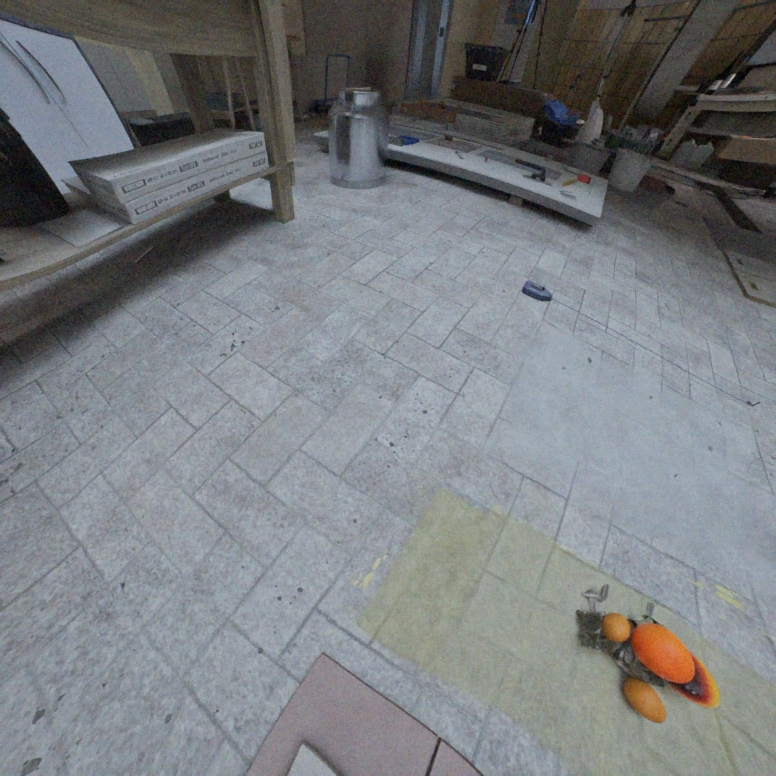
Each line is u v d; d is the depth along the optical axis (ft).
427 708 1.430
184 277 3.610
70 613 1.521
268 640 1.581
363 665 1.550
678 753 1.392
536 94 9.873
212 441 2.339
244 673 1.457
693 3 12.538
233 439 2.369
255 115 8.435
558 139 10.425
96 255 3.908
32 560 1.659
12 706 1.334
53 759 1.252
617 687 1.512
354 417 2.583
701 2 10.982
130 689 1.362
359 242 4.297
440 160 5.835
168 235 4.222
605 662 1.584
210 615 1.618
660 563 1.957
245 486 2.155
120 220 2.791
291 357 2.922
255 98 9.162
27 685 1.366
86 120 4.250
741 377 3.317
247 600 1.705
